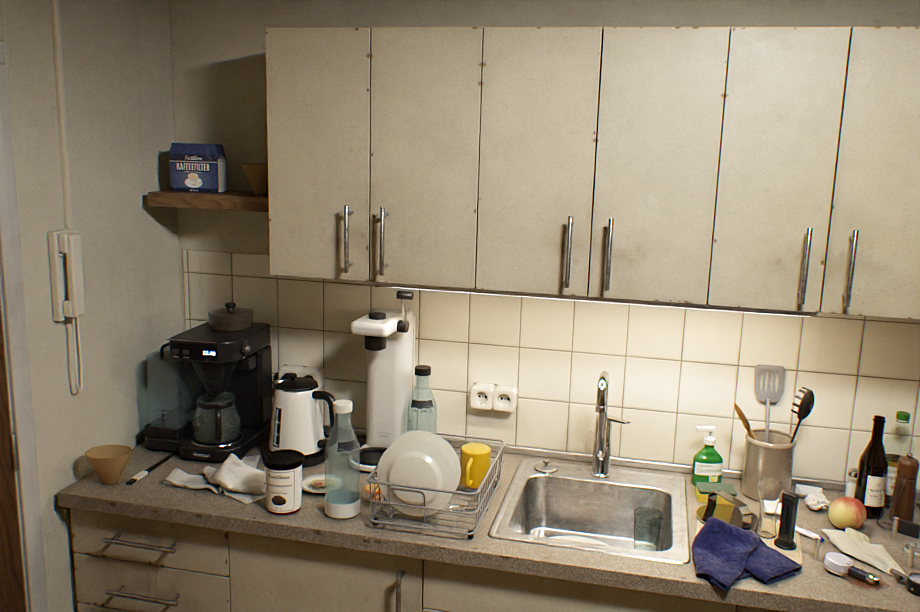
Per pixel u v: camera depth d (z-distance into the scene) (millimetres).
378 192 2067
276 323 2559
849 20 2052
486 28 1933
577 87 1910
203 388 2480
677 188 1900
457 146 2000
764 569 1777
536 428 2427
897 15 2025
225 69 2454
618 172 1924
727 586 1727
